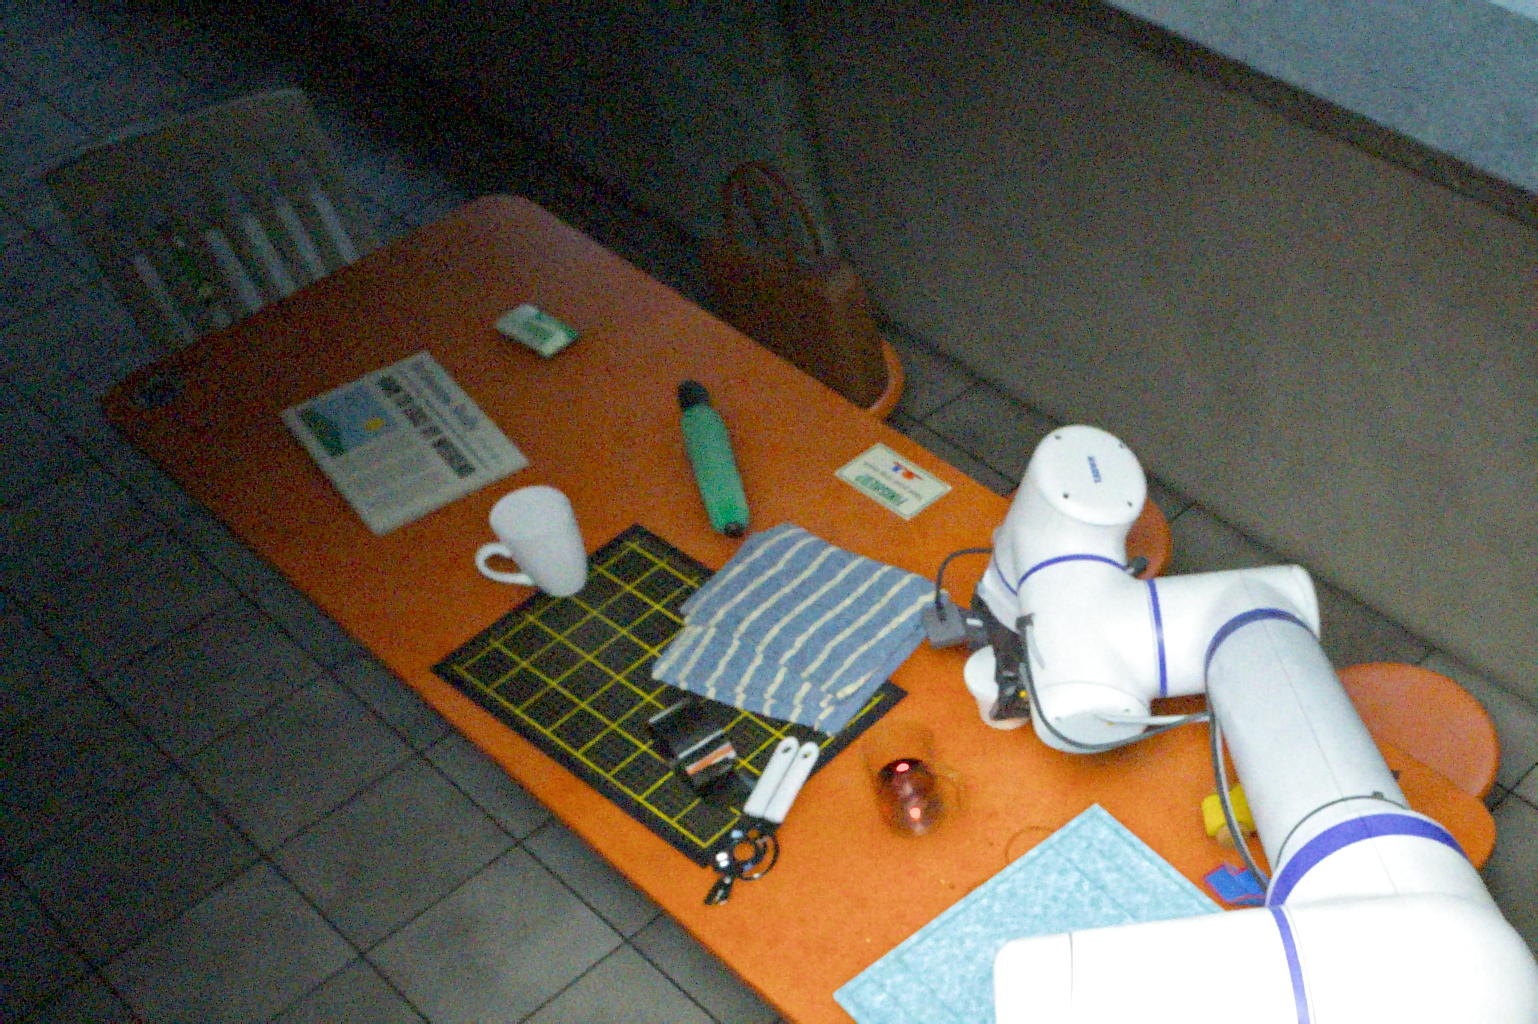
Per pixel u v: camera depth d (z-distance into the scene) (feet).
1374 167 6.530
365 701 8.265
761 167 6.564
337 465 5.604
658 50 9.232
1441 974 2.253
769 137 9.047
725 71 8.891
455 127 11.514
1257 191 7.086
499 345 6.051
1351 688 6.355
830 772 4.827
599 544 5.410
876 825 4.709
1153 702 4.993
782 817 4.692
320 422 5.742
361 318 6.152
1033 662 3.828
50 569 8.841
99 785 7.939
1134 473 3.859
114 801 7.880
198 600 8.697
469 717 4.956
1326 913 2.343
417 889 7.568
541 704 4.973
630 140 10.346
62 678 8.361
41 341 10.050
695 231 10.592
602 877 7.609
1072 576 3.814
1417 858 2.494
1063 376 9.171
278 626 8.581
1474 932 2.304
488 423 5.745
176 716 8.205
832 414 5.810
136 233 6.811
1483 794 6.059
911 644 5.090
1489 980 2.268
